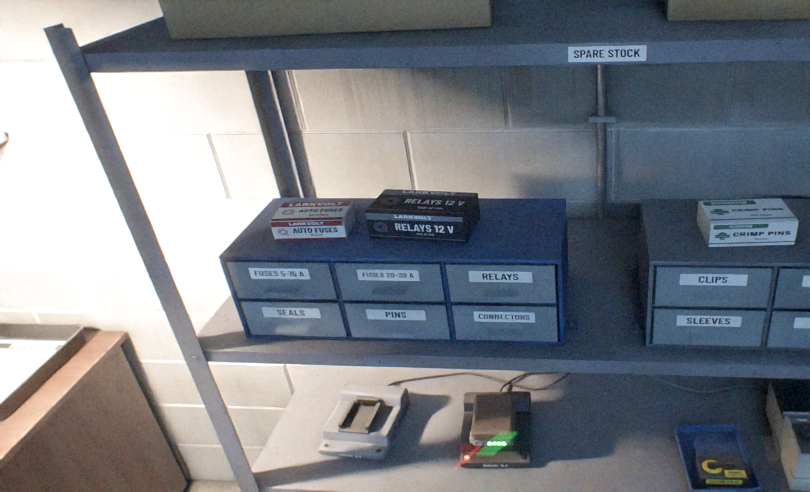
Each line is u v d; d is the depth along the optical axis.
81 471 1.744
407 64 0.871
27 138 1.601
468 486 1.350
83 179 1.642
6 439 1.544
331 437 1.447
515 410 1.468
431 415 1.529
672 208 1.195
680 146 1.458
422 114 1.473
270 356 1.171
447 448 1.441
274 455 1.444
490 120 1.466
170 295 1.113
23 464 1.567
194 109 1.515
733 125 1.422
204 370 1.200
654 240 1.098
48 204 1.692
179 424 2.094
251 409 2.029
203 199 1.648
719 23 0.899
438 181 1.557
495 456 1.391
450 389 1.602
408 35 0.915
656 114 1.425
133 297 1.832
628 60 0.842
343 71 1.437
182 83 1.484
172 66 0.901
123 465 1.899
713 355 1.109
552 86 1.412
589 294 1.279
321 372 1.677
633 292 1.278
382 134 1.507
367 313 1.147
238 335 1.212
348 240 1.142
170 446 2.156
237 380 1.967
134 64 0.905
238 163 1.579
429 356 1.138
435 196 1.157
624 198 1.537
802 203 1.191
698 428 1.450
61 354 1.761
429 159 1.529
